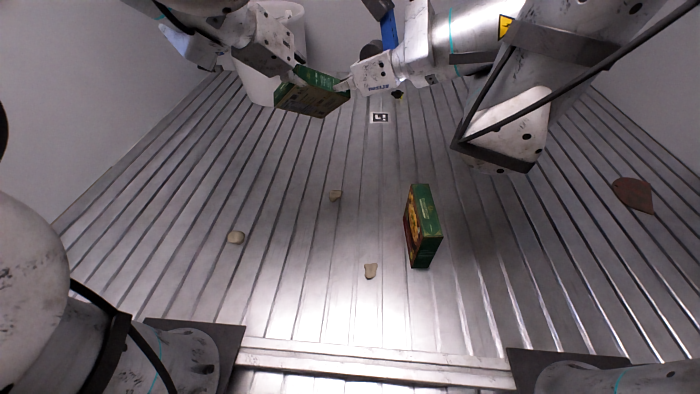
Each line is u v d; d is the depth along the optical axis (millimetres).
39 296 126
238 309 480
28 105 572
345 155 774
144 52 853
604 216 605
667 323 450
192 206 651
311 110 601
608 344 430
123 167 757
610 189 662
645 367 256
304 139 852
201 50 303
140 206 654
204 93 1059
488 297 485
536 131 283
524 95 267
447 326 453
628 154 752
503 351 426
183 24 283
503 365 380
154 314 476
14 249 117
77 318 211
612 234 572
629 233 573
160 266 541
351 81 469
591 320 455
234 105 988
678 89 740
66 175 650
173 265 542
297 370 388
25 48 563
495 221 602
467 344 444
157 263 546
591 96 981
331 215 623
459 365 382
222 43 318
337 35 1059
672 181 676
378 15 387
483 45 336
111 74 749
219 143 827
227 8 190
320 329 454
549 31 226
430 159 772
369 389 396
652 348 427
